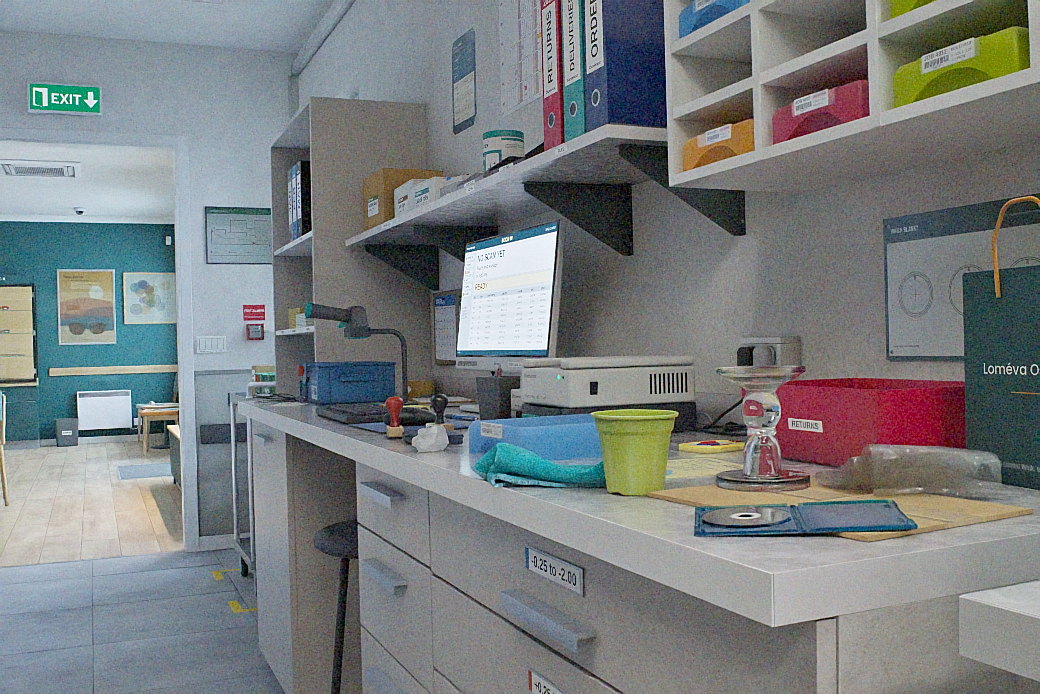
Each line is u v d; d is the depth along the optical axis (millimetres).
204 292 5240
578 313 2392
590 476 1090
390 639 1724
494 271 2446
